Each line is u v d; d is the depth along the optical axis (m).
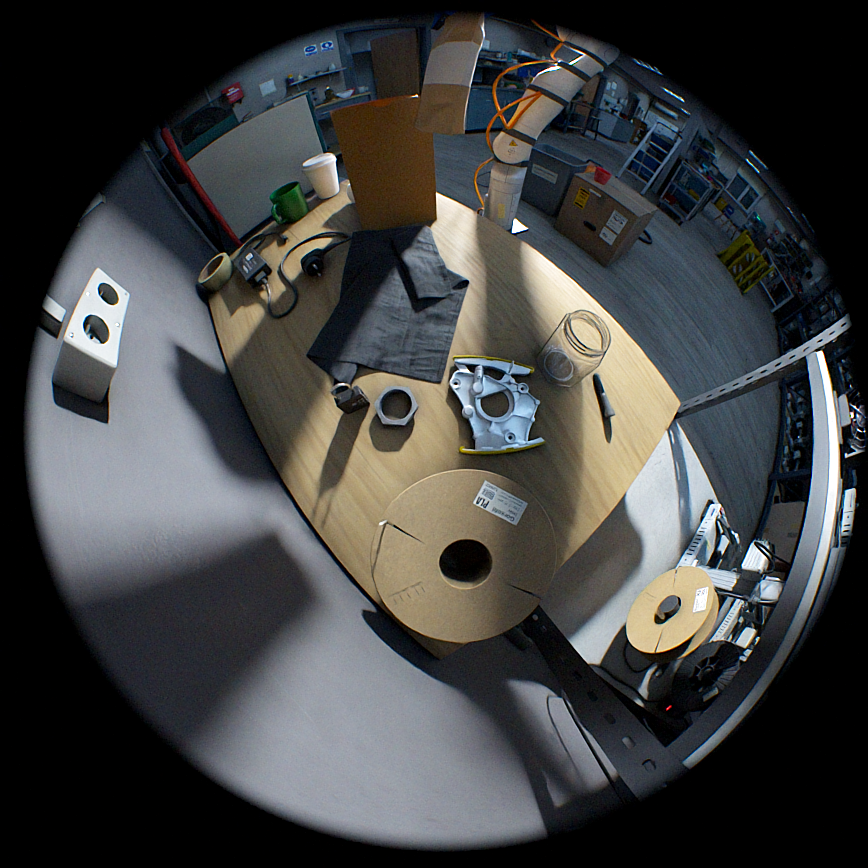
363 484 0.325
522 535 0.251
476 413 0.339
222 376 0.340
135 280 0.134
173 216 0.289
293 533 0.274
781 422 1.118
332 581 0.268
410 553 0.248
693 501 0.458
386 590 0.239
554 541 0.249
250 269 0.370
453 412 0.343
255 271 0.368
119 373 0.102
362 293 0.371
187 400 0.215
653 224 1.523
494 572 0.243
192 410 0.217
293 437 0.337
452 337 0.363
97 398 0.066
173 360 0.211
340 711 0.108
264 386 0.353
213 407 0.269
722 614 0.366
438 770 0.084
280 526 0.260
